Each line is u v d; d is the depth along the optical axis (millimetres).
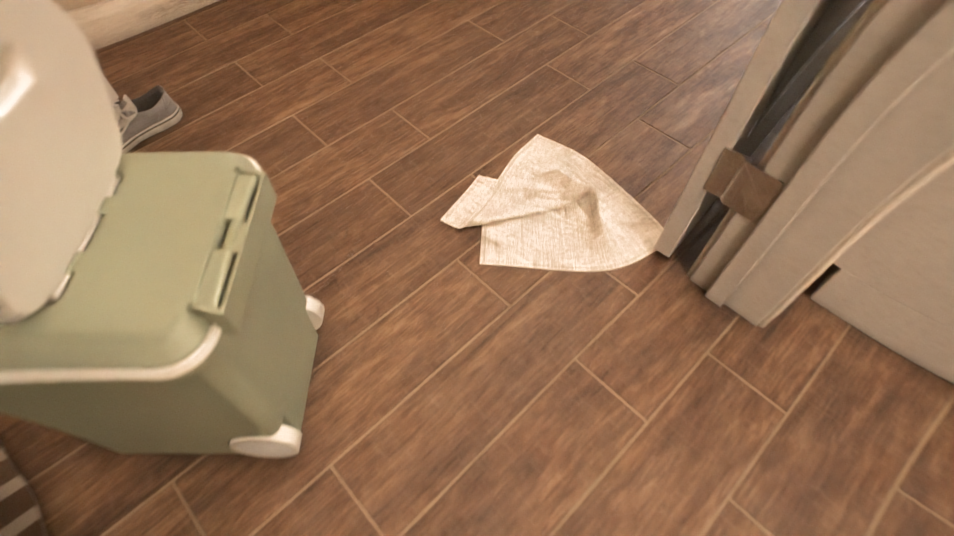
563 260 1004
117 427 680
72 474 793
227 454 806
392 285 977
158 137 1220
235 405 603
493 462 794
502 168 1150
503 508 758
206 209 531
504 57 1382
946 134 563
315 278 989
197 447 770
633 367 879
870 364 878
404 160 1168
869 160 621
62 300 472
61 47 422
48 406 601
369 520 752
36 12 393
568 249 1019
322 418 836
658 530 739
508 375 872
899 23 538
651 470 785
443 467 791
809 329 916
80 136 468
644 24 1464
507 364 884
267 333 662
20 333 453
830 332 912
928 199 721
